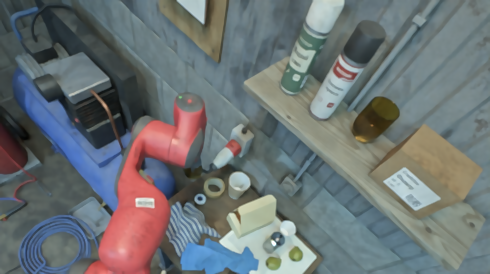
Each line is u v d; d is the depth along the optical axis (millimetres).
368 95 657
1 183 1941
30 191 1984
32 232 1863
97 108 1296
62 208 1977
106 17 1316
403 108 620
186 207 1174
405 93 592
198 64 1033
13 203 1929
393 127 661
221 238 1183
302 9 639
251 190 1305
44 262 1796
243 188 1260
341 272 1214
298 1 635
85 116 1288
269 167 1118
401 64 571
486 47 467
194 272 1105
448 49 500
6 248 1808
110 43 1455
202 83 1090
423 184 537
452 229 601
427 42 518
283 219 1295
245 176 1204
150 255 475
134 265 447
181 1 848
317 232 1158
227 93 1028
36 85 1131
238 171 1319
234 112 1058
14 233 1853
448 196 517
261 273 1153
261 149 1081
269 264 1119
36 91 1567
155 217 482
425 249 586
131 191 497
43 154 2114
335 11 500
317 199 1024
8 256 1792
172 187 1746
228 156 1078
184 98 602
